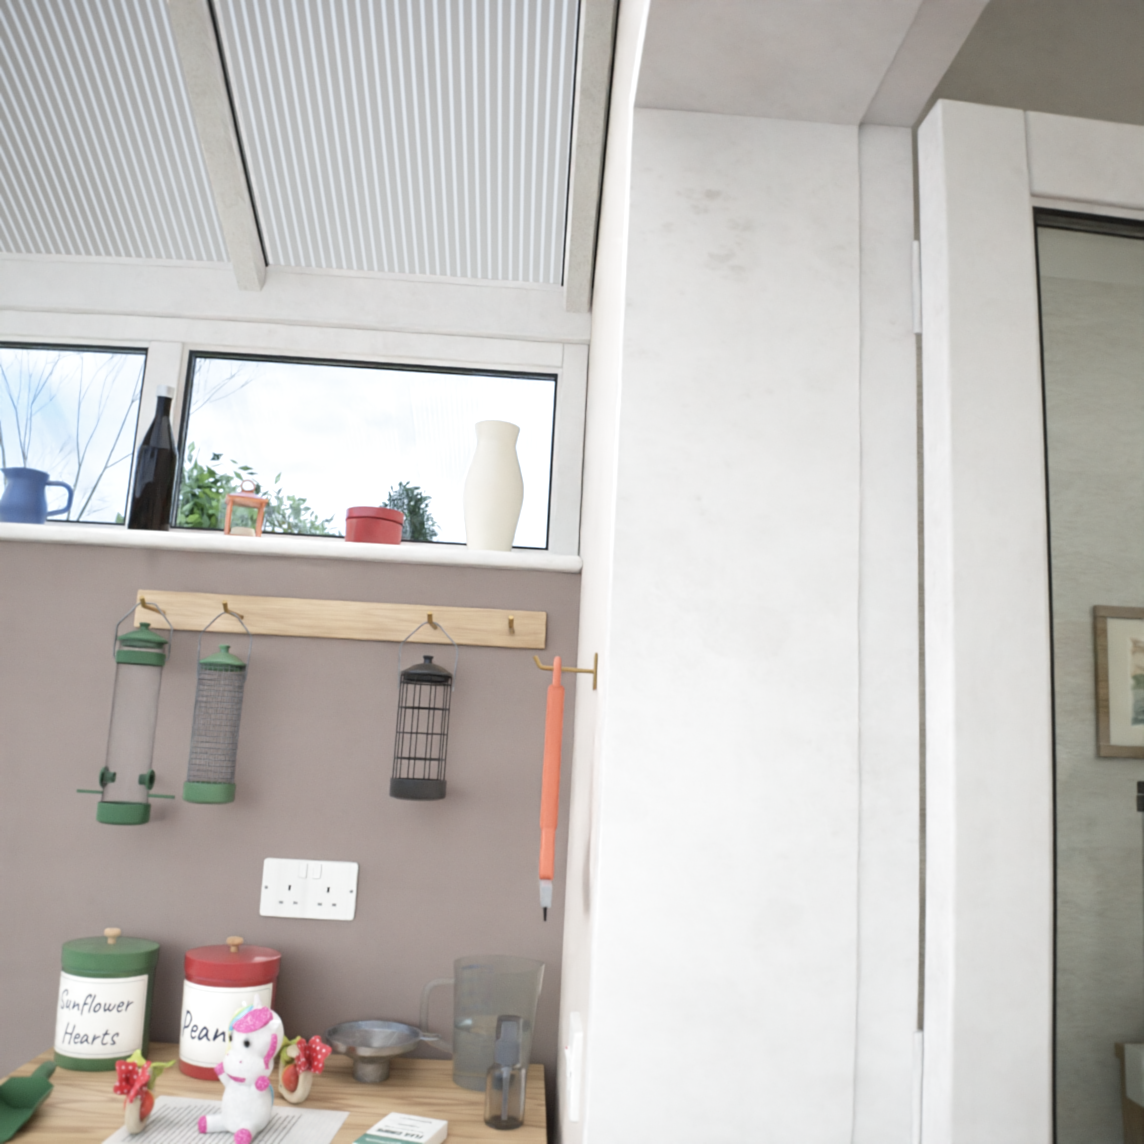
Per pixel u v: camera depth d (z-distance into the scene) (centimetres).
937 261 98.6
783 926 90.8
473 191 180.4
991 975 86.2
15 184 180.3
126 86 164.6
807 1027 89.5
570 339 189.2
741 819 92.3
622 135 119.2
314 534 184.5
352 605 163.3
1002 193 98.7
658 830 91.8
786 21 89.7
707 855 91.6
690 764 92.9
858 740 95.1
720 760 93.1
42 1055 141.0
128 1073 115.0
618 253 114.0
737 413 98.7
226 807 159.0
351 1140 119.2
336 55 160.1
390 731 162.0
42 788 158.2
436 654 164.4
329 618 162.8
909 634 97.0
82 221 187.0
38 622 162.5
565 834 160.5
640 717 93.4
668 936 90.3
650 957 89.9
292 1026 154.0
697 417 98.5
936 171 99.8
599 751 98.4
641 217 101.7
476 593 166.3
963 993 85.7
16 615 162.5
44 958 153.9
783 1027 89.4
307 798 159.8
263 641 163.6
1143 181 100.4
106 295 186.5
